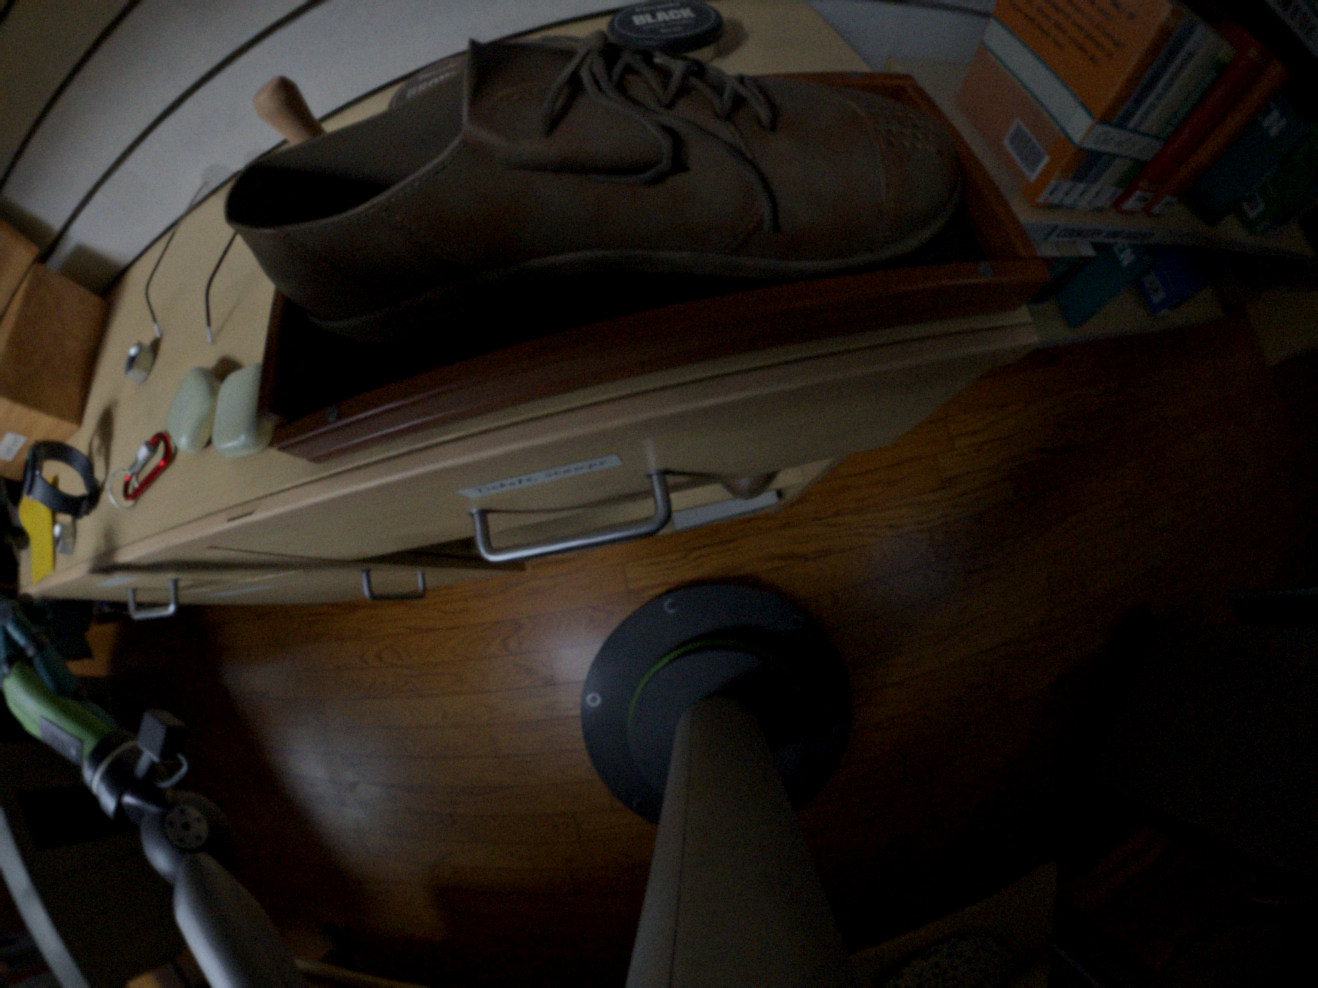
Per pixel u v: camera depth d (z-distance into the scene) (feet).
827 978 0.486
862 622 2.935
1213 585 2.501
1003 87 0.724
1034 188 0.795
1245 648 1.364
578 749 2.939
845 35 0.932
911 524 3.030
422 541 1.207
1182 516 2.701
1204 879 1.635
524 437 0.612
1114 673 2.557
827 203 0.465
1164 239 0.835
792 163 0.441
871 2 0.815
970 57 0.947
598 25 0.827
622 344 0.518
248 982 0.328
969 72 0.804
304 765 3.051
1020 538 2.908
